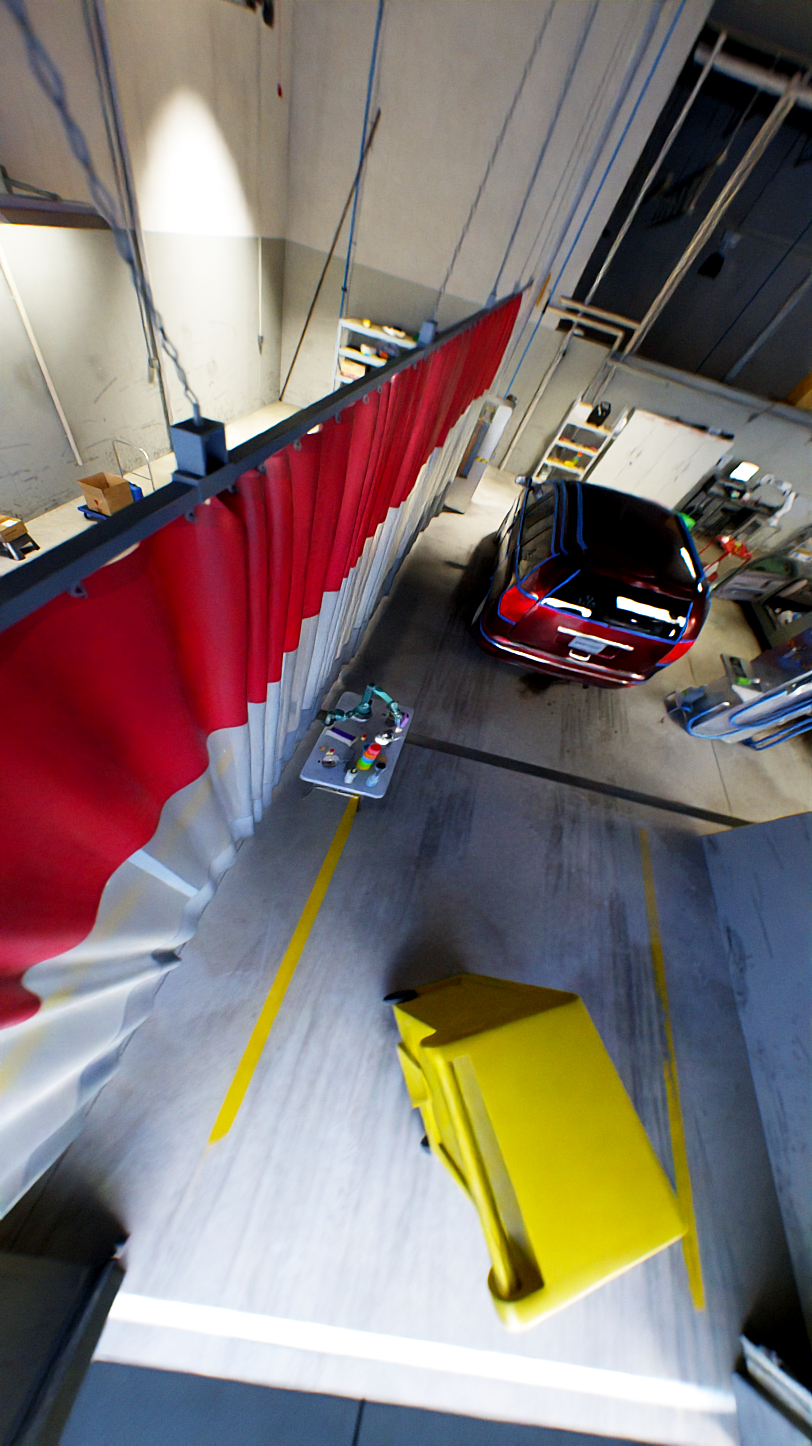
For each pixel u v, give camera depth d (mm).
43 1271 1769
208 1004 2484
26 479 4528
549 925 3209
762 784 4702
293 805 3360
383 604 5236
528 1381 1908
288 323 7653
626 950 3219
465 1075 1669
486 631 4349
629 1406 1925
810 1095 2562
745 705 4451
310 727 3859
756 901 3334
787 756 5107
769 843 3435
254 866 3013
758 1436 1892
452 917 3091
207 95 4548
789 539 9210
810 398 6913
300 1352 1826
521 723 4476
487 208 6090
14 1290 1659
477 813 3680
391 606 5247
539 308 6870
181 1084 2254
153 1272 1871
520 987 2150
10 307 3727
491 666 4949
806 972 2842
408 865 3260
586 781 4176
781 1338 2156
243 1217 2021
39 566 489
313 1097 2334
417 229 6390
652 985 3100
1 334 3751
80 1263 1845
